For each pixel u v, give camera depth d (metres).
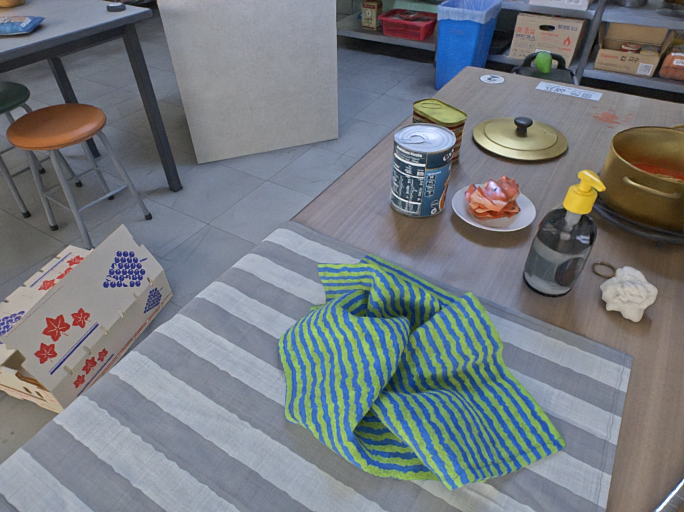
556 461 0.417
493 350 0.473
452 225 0.682
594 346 0.512
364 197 0.741
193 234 1.897
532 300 0.567
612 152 0.656
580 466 0.413
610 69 2.748
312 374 0.472
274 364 0.499
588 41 2.704
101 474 0.414
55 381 1.212
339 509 0.389
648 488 0.399
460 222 0.687
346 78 3.170
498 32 3.251
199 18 1.917
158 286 1.542
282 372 0.491
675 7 2.502
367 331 0.455
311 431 0.424
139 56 1.743
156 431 0.444
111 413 0.457
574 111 0.968
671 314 0.546
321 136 2.465
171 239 1.875
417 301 0.514
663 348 0.510
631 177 0.615
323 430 0.417
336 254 0.635
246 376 0.488
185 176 2.240
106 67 3.412
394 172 0.679
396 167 0.668
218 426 0.447
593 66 2.783
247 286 0.589
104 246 1.380
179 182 2.132
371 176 0.788
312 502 0.394
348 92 2.985
